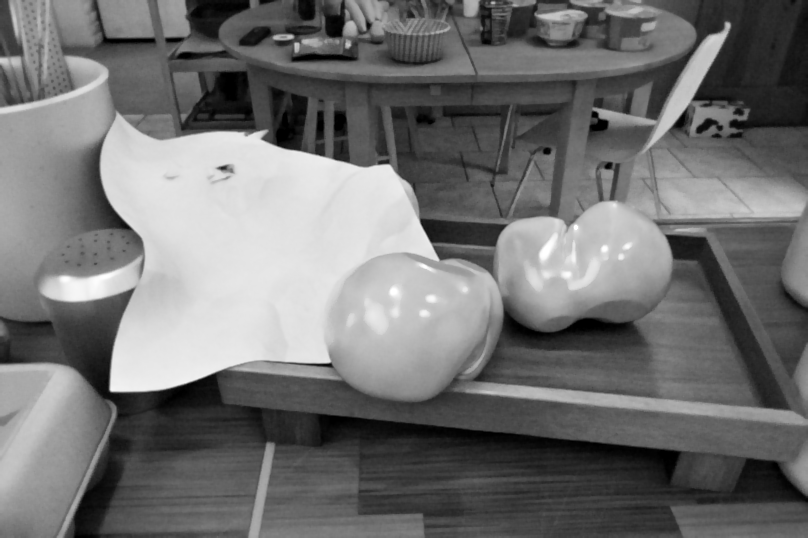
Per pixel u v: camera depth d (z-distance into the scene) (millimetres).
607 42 1731
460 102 1647
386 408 337
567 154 1744
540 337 391
